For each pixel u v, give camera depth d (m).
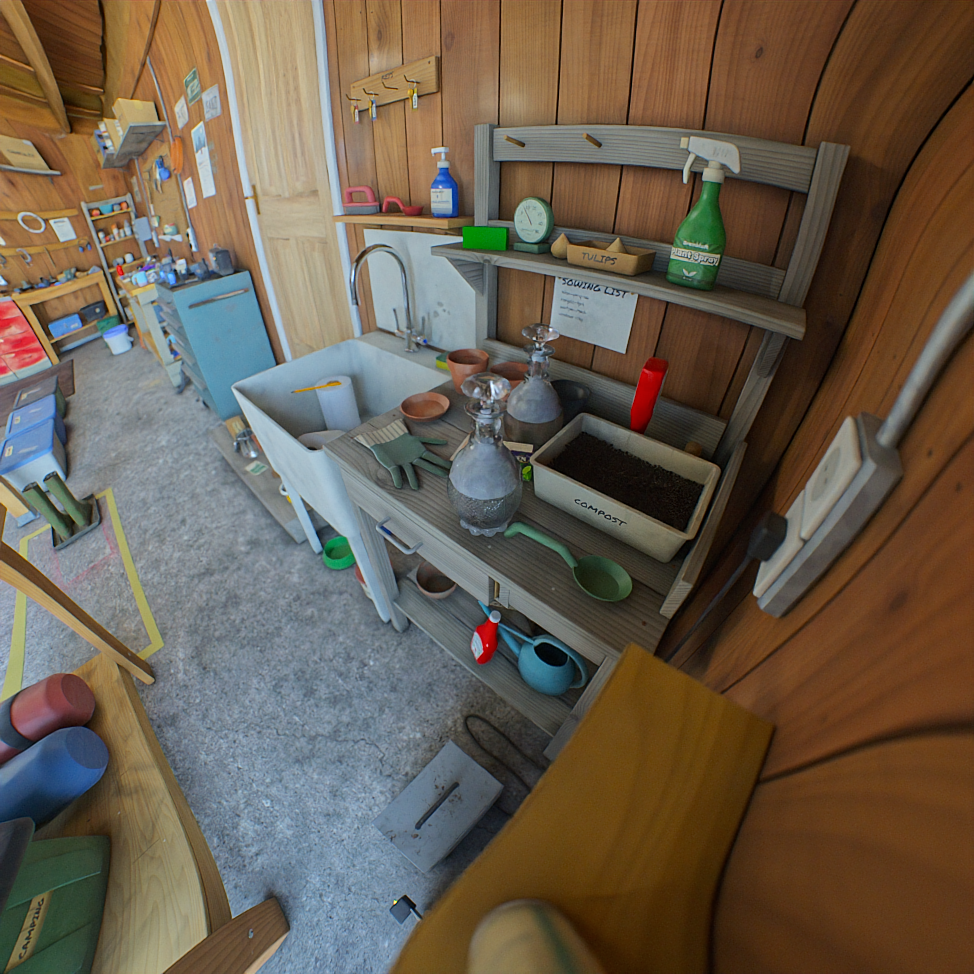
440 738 1.072
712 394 0.766
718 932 0.123
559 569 0.572
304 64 0.981
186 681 1.125
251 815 0.818
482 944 0.107
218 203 1.913
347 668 1.239
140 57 1.729
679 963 0.118
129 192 3.772
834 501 0.242
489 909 0.135
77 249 3.622
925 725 0.097
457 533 0.627
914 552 0.152
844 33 0.355
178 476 2.011
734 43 0.421
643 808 0.176
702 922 0.126
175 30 1.357
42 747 0.614
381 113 0.921
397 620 1.295
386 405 1.427
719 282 0.608
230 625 1.328
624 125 0.576
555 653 1.047
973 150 0.246
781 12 0.376
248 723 1.050
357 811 0.882
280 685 1.169
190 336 1.877
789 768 0.158
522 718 1.126
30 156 2.904
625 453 0.730
